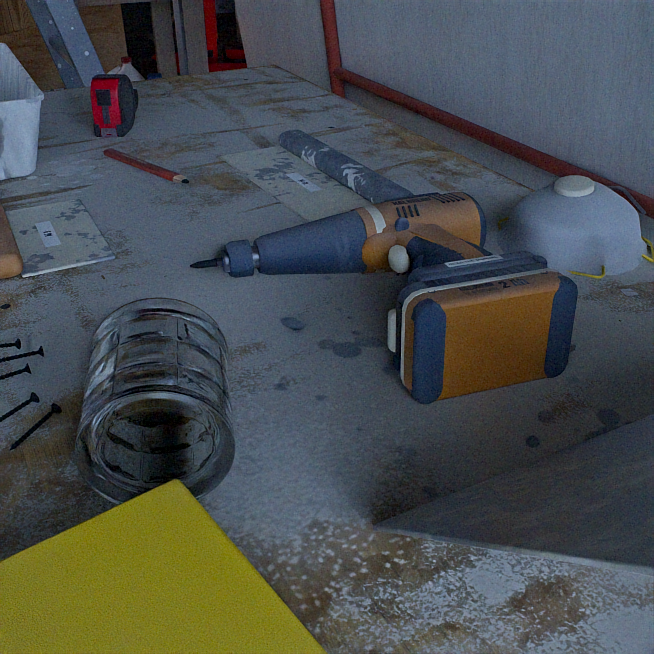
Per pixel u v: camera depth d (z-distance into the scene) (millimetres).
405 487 414
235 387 494
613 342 538
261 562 370
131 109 982
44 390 493
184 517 328
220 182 819
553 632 335
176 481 348
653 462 334
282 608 287
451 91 1387
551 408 473
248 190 798
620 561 221
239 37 5793
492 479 411
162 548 313
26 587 297
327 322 564
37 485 417
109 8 3482
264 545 379
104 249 669
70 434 454
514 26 1171
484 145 1357
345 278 625
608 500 293
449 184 810
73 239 688
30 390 493
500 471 424
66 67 1645
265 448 442
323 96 1126
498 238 687
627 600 349
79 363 520
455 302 446
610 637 332
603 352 527
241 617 284
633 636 333
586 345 535
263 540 382
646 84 985
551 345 483
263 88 1168
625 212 639
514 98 1234
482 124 1339
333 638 333
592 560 231
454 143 1442
